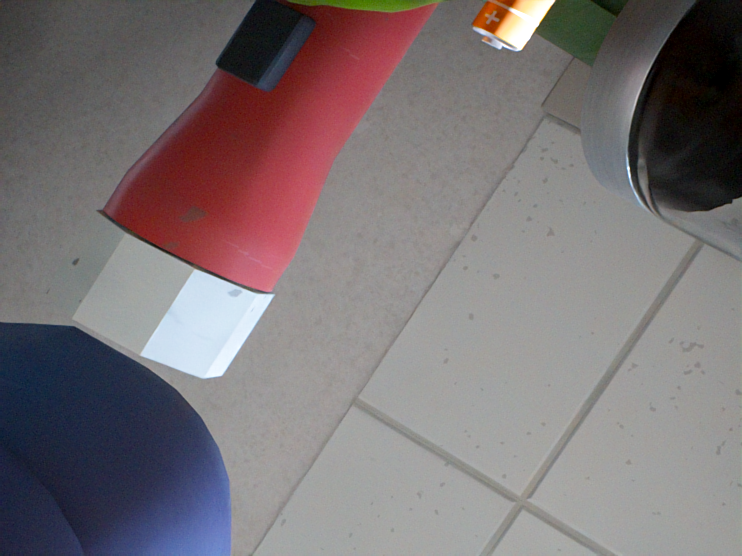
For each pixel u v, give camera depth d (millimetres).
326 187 899
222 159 360
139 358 935
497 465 841
